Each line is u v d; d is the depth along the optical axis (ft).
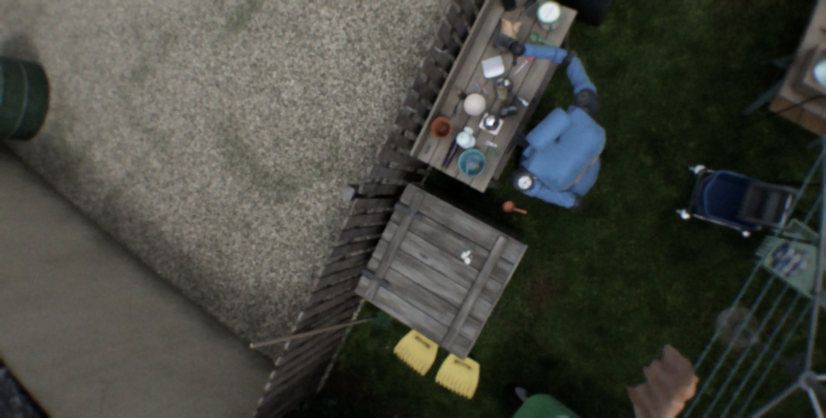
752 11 9.695
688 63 10.211
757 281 9.834
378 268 9.662
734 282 9.992
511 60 8.896
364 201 9.065
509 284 11.519
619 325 10.781
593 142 7.021
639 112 10.602
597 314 10.879
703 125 10.176
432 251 9.368
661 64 10.437
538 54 7.676
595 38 10.884
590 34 10.917
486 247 9.037
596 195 10.925
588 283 10.995
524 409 9.694
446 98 9.281
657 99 10.480
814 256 9.418
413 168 11.249
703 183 9.655
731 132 9.988
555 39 8.640
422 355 12.241
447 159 9.163
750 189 8.369
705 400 10.167
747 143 9.883
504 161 10.823
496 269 8.979
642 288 10.539
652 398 5.824
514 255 8.874
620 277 10.772
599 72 10.870
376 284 9.679
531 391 11.417
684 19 10.252
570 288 11.122
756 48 9.747
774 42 9.553
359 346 12.835
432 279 9.371
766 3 9.634
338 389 13.049
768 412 9.712
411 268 9.506
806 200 9.425
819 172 9.391
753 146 9.843
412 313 9.509
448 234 9.265
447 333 9.222
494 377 11.698
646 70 10.501
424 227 9.416
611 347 10.765
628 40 10.653
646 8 10.509
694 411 10.240
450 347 9.251
